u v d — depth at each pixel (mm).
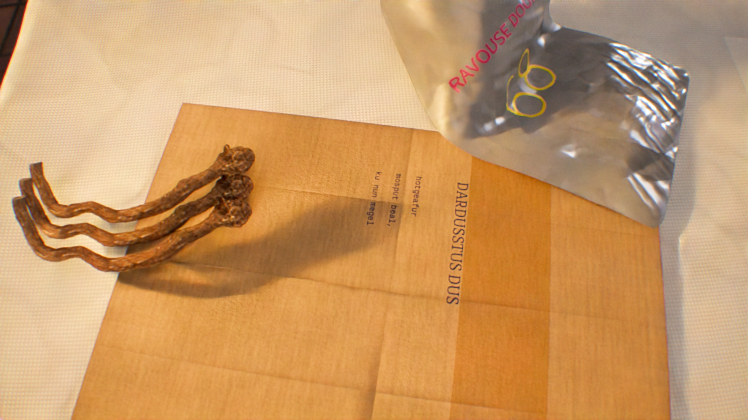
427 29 324
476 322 279
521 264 294
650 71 352
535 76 355
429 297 285
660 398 262
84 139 333
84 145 331
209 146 326
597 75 344
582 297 286
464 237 301
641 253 297
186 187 280
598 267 293
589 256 296
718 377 270
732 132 341
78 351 273
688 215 313
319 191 313
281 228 302
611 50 356
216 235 300
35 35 364
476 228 303
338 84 353
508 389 264
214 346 272
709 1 395
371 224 304
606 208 310
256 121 334
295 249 297
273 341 274
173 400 260
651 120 331
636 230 304
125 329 275
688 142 337
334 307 282
